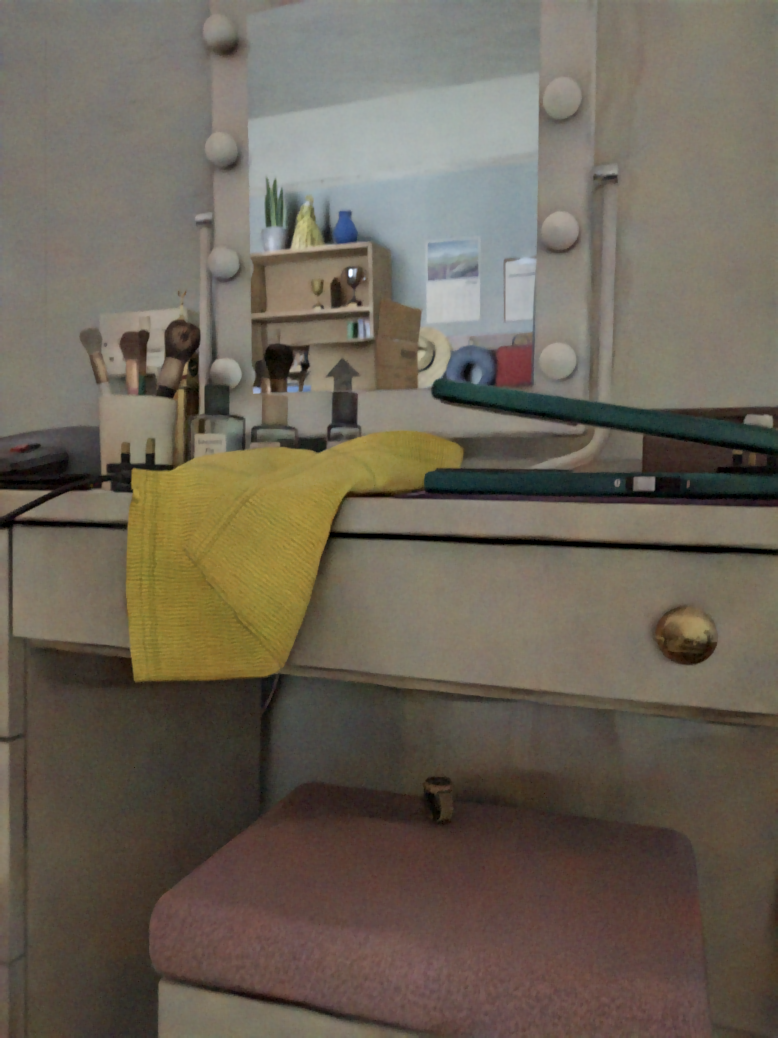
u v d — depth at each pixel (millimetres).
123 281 1210
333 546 605
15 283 1283
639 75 946
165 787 928
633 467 923
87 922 819
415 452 693
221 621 605
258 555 574
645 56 943
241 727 1072
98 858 831
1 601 721
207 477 627
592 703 562
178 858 955
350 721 1103
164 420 875
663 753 961
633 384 959
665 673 525
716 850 944
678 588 520
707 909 949
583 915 620
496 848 734
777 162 898
